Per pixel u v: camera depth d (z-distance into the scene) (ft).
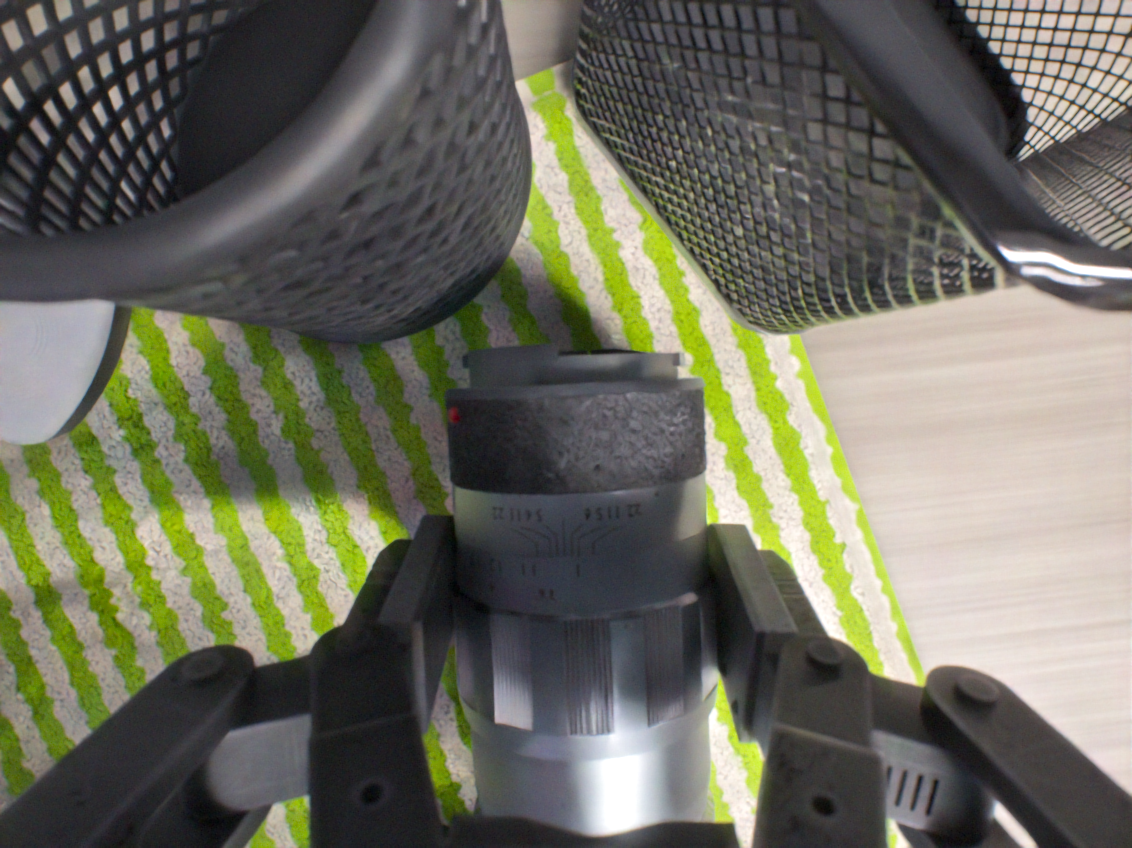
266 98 0.485
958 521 0.538
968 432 0.534
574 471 0.361
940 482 0.536
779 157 0.514
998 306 0.529
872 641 0.534
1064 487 0.537
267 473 0.526
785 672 0.310
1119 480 0.537
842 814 0.223
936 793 0.298
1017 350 0.531
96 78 0.404
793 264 0.367
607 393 0.359
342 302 0.336
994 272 0.246
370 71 0.187
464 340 0.521
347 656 0.310
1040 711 0.547
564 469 0.361
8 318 0.452
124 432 0.524
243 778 0.300
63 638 0.532
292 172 0.189
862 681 0.306
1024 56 0.473
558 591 0.366
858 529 0.530
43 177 0.347
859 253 0.302
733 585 0.389
